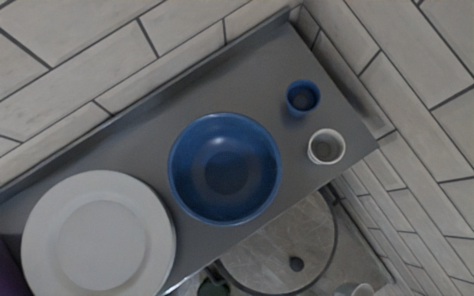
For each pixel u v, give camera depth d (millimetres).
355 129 594
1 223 573
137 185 536
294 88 571
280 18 590
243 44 593
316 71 608
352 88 632
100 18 357
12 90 376
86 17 345
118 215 544
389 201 788
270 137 495
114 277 531
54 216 534
